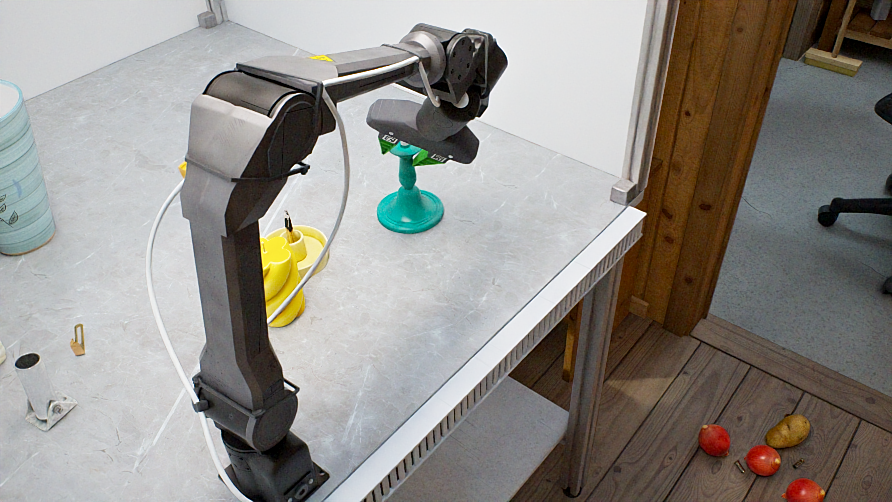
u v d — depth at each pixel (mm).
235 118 575
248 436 688
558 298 999
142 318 989
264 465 724
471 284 1020
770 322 2106
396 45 757
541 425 1590
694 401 1910
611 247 1073
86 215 1161
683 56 1635
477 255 1064
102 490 798
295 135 592
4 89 1035
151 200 1185
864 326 2083
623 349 2048
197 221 599
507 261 1053
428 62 760
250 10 1614
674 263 1966
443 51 771
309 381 902
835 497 1696
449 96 830
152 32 1589
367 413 864
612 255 1088
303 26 1522
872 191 2543
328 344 946
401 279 1031
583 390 1481
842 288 2198
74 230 1134
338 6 1418
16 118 975
